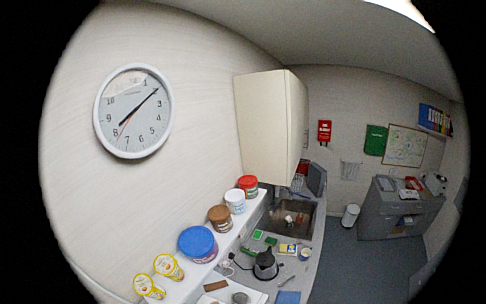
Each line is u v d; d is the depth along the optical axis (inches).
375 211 47.33
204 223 22.92
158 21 8.91
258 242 38.05
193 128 19.59
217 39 19.91
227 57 23.72
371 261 39.08
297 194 56.77
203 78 19.56
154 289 6.79
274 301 19.01
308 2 11.42
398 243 37.98
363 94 49.30
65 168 3.15
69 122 3.40
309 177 59.60
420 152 37.57
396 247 36.57
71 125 3.72
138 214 11.61
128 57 7.96
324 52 36.57
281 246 34.30
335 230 69.33
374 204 50.76
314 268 26.28
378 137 49.02
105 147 7.28
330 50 33.42
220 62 22.27
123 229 9.19
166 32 10.91
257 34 26.30
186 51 15.12
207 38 17.77
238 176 33.00
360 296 23.06
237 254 34.06
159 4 7.20
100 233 6.00
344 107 56.79
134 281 6.45
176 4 9.07
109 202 8.20
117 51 6.29
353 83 49.80
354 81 49.12
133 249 9.65
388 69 32.40
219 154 25.95
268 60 42.92
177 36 12.72
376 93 45.31
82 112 4.82
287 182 30.08
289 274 26.21
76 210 3.73
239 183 28.54
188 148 19.14
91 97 5.46
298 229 47.73
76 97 3.60
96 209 6.40
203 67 18.98
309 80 59.68
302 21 18.50
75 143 4.47
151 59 10.83
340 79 52.27
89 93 5.07
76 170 4.59
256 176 33.20
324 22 17.05
